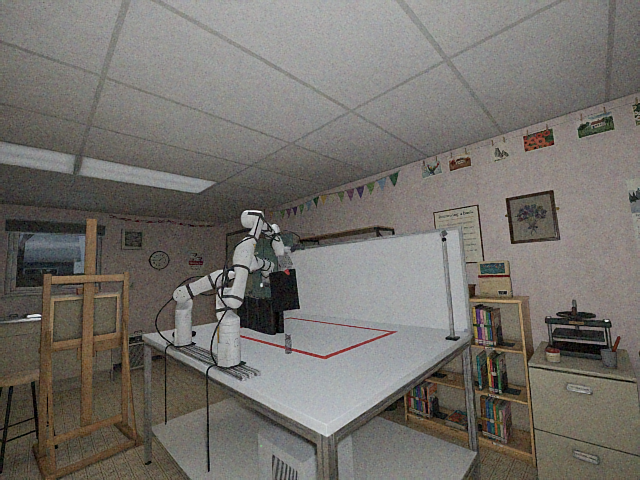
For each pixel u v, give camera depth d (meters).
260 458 1.413
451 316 1.549
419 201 2.677
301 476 1.199
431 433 2.162
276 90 1.558
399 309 2.015
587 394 1.364
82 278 2.241
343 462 1.375
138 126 1.850
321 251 2.587
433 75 1.484
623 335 1.672
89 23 1.067
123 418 2.349
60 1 0.967
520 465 1.743
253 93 1.573
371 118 1.900
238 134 2.036
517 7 1.084
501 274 2.036
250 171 2.797
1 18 1.007
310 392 0.956
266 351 1.482
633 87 1.618
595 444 1.334
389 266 2.089
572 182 1.884
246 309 2.152
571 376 1.413
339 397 0.908
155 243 4.634
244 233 4.942
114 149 2.159
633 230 1.664
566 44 1.280
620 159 1.717
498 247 2.190
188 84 1.467
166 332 2.084
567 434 1.407
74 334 2.221
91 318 2.278
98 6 1.000
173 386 3.325
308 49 1.273
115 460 1.968
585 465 1.348
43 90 1.430
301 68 1.394
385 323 2.079
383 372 1.108
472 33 1.211
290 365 1.244
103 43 1.167
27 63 1.239
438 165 2.545
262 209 4.512
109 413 2.681
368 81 1.516
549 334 1.777
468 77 1.508
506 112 1.879
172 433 1.905
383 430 1.847
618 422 1.277
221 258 5.427
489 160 2.261
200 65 1.336
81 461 1.883
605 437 1.305
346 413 0.810
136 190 3.212
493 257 2.211
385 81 1.521
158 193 3.374
